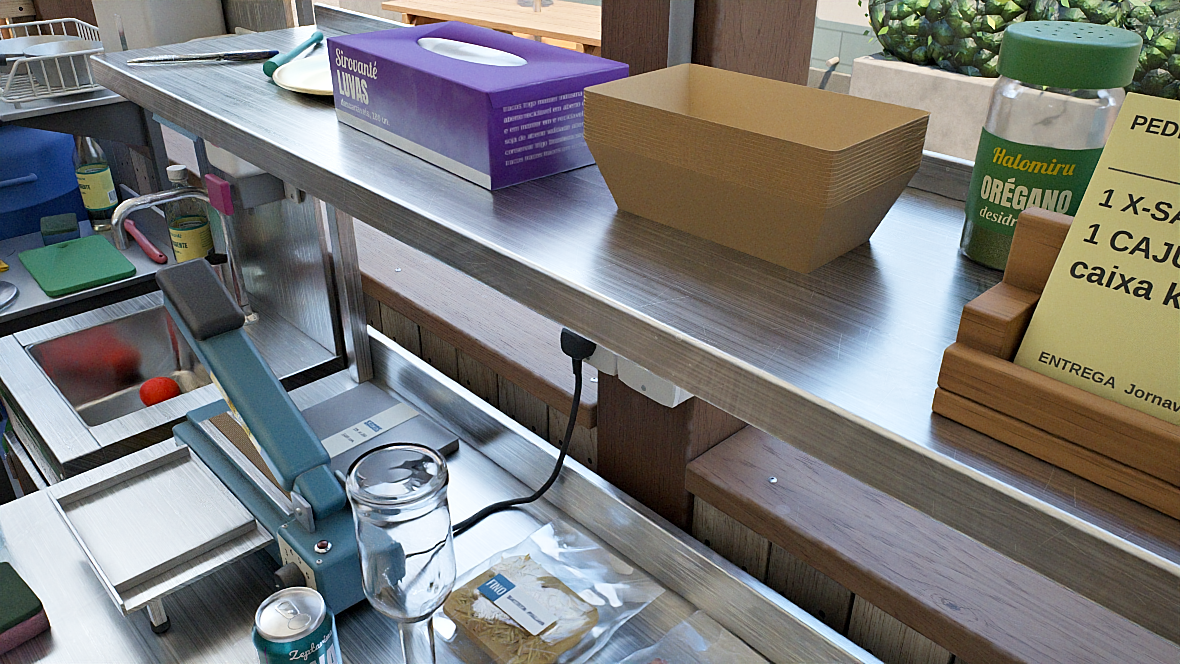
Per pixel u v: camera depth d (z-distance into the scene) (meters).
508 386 1.169
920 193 0.588
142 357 1.551
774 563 0.905
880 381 0.385
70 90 1.584
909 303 0.450
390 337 1.373
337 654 0.768
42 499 1.060
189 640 0.875
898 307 0.446
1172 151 0.318
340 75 0.705
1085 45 0.419
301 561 0.873
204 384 1.560
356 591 0.896
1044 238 0.350
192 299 0.975
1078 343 0.334
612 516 0.970
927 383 0.384
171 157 1.800
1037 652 0.713
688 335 0.421
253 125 0.722
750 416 0.405
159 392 1.467
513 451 1.080
